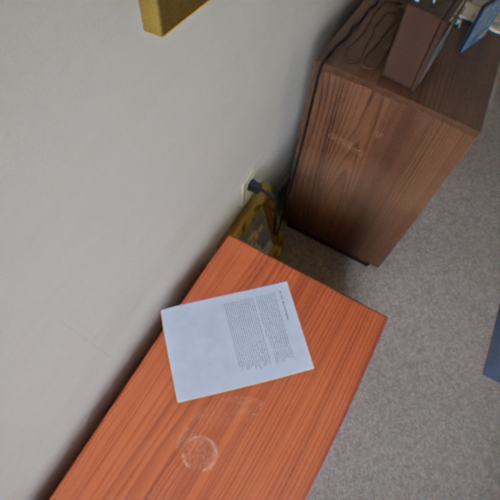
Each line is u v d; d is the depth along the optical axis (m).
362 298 1.403
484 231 1.565
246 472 0.722
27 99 0.324
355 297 1.403
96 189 0.486
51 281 0.486
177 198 0.726
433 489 1.108
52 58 0.326
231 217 1.116
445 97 0.819
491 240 1.546
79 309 0.584
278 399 0.791
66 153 0.405
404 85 0.821
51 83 0.339
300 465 0.732
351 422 1.201
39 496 0.758
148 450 0.731
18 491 0.656
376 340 0.858
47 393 0.602
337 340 0.855
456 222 1.578
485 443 1.175
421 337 1.342
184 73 0.538
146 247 0.704
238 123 0.819
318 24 0.973
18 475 0.629
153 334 0.972
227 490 0.704
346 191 1.157
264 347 0.840
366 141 0.965
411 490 1.107
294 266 1.450
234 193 1.033
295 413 0.779
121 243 0.612
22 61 0.300
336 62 0.850
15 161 0.345
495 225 1.583
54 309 0.520
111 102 0.431
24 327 0.473
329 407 0.787
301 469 0.728
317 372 0.821
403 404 1.232
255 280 0.913
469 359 1.309
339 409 0.786
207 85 0.616
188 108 0.599
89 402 0.786
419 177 0.964
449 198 1.635
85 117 0.404
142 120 0.504
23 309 0.456
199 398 0.785
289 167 1.514
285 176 1.526
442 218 1.584
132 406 0.769
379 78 0.833
